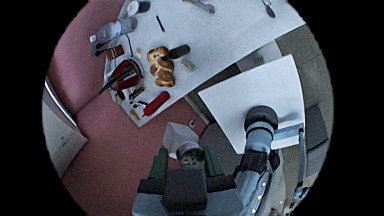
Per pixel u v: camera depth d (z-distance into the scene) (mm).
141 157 1194
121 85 623
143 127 1327
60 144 291
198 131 1792
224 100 510
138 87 831
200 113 1911
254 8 231
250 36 316
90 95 941
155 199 81
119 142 1101
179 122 1646
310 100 829
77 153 729
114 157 1008
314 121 700
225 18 317
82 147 799
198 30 399
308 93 816
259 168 283
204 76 522
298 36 556
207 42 416
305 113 920
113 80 538
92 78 763
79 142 619
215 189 92
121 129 1161
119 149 1075
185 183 80
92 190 668
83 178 660
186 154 165
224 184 96
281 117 395
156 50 513
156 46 540
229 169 848
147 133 1334
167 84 587
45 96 138
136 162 1139
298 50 662
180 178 85
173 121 1595
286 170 1656
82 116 896
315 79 652
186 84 600
